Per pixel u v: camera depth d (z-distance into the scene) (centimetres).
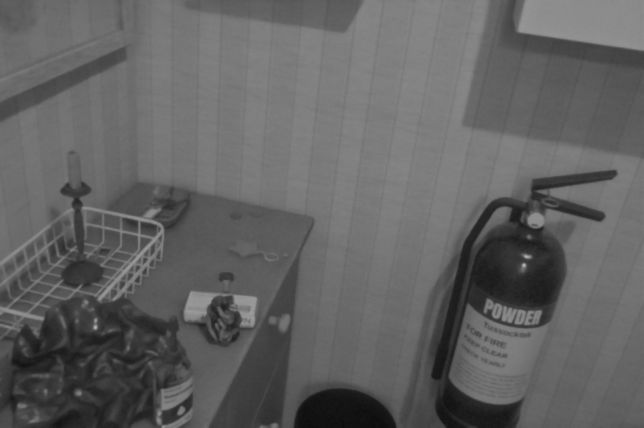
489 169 109.9
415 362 131.3
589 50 98.1
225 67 112.6
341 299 128.6
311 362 137.5
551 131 104.7
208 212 116.7
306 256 126.0
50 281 93.9
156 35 113.0
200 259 103.0
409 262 121.4
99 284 94.5
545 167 107.5
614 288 114.2
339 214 120.3
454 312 110.8
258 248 107.6
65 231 100.3
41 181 95.0
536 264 98.5
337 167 116.2
